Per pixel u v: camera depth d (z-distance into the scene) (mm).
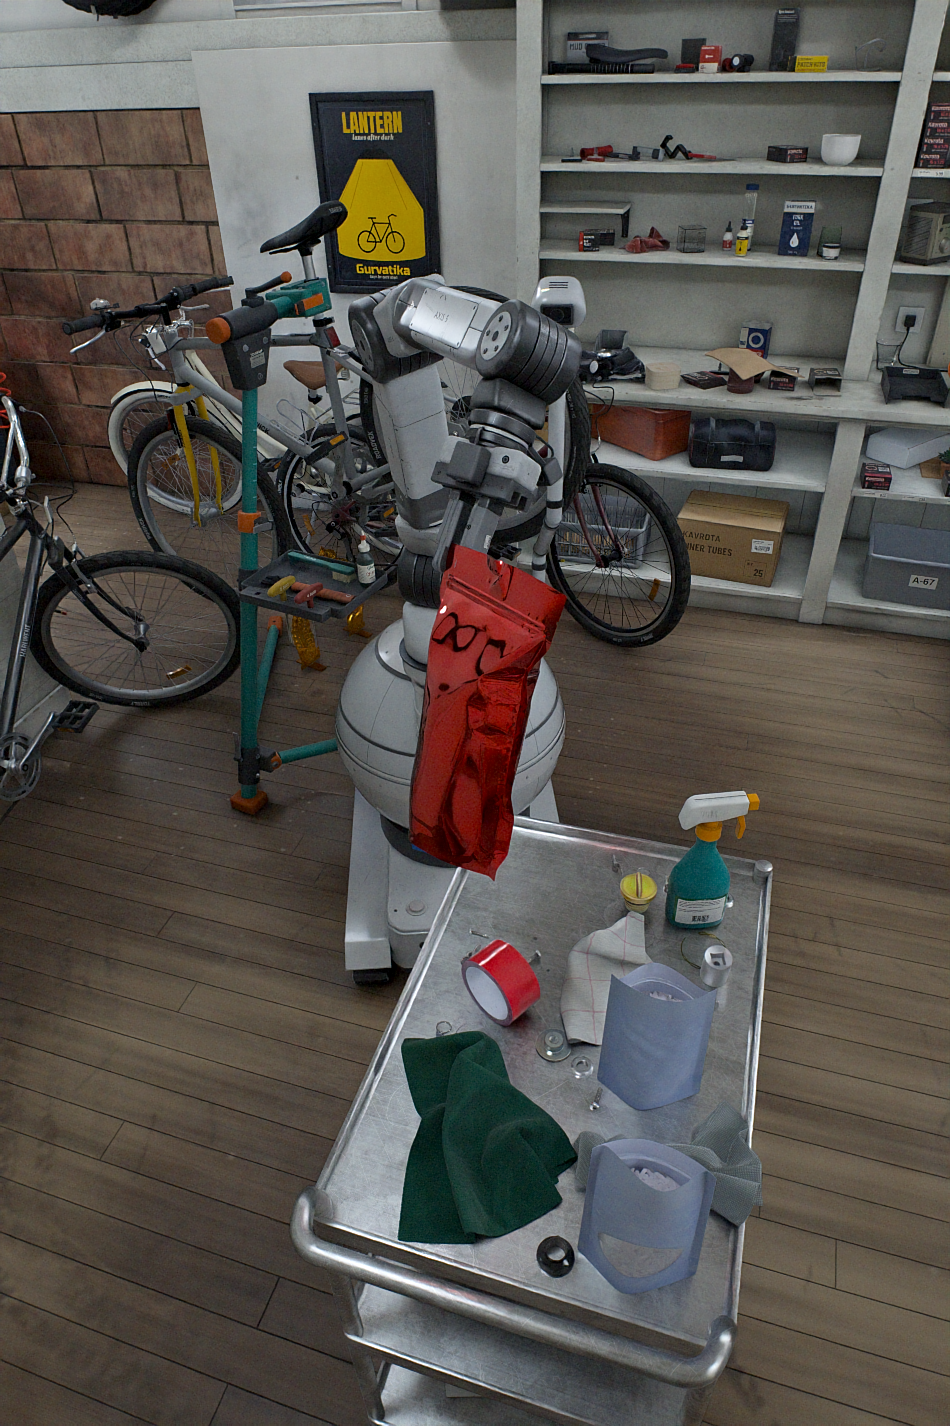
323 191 3512
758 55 2948
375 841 2359
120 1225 1738
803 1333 1566
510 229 3410
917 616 3301
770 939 2253
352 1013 2112
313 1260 869
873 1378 1507
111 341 4196
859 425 2986
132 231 3858
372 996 2148
